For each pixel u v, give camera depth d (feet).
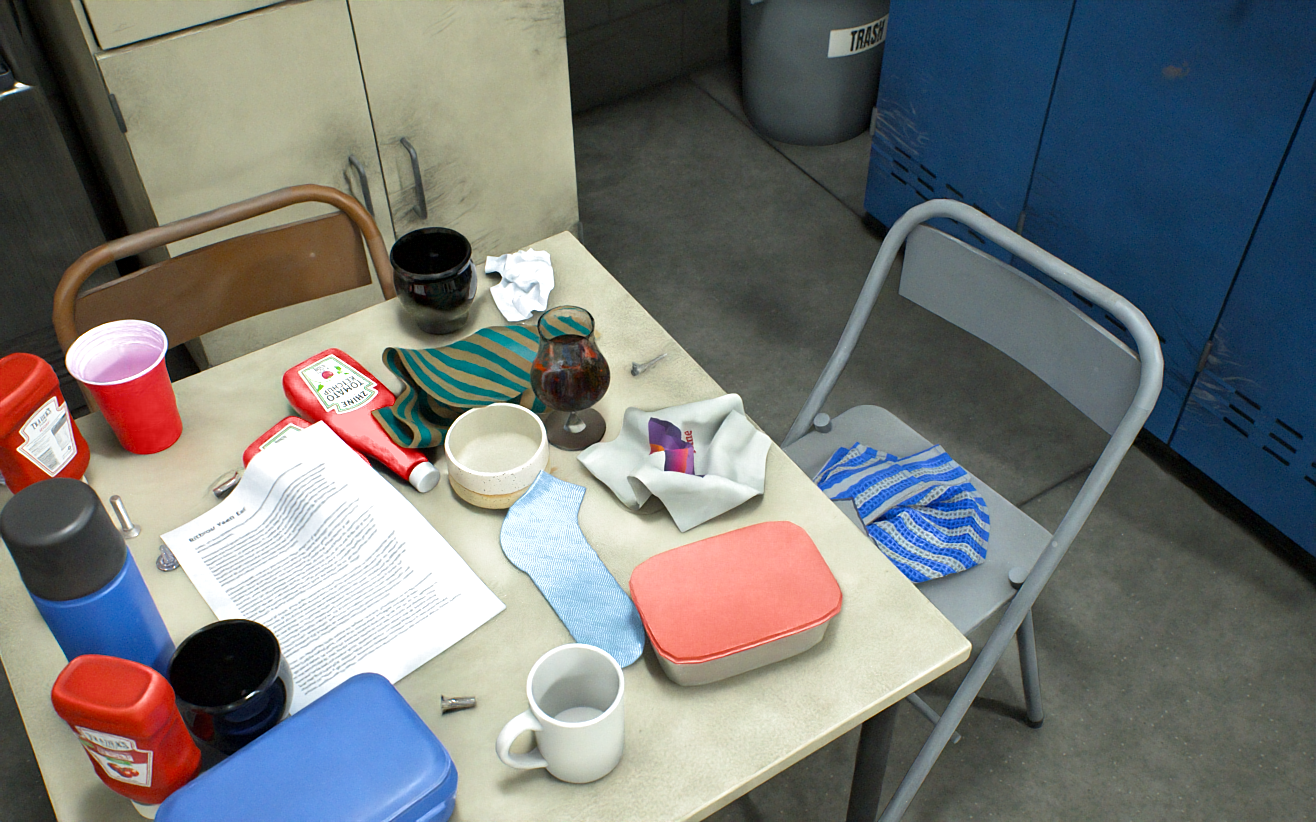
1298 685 6.721
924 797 6.307
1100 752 6.466
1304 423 6.634
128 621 3.504
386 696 3.614
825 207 9.544
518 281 5.073
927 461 5.721
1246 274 6.561
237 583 4.197
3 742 6.619
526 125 7.809
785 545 4.011
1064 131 7.201
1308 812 6.255
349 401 4.540
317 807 3.392
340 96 7.029
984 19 7.387
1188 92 6.427
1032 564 5.380
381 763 3.474
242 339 7.640
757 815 6.253
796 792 6.331
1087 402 5.169
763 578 3.925
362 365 4.896
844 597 4.121
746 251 9.210
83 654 3.515
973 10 7.433
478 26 7.227
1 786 6.454
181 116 6.626
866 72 9.708
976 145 7.843
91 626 3.436
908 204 8.629
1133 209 7.004
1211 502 7.552
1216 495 7.587
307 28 6.701
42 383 4.118
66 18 6.517
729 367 8.393
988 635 6.940
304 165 7.163
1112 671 6.782
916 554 5.333
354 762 3.478
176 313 5.484
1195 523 7.447
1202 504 7.543
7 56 6.728
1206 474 7.332
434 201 7.779
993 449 7.860
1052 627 6.971
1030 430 7.963
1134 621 6.993
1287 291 6.402
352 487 4.288
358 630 4.059
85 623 3.422
